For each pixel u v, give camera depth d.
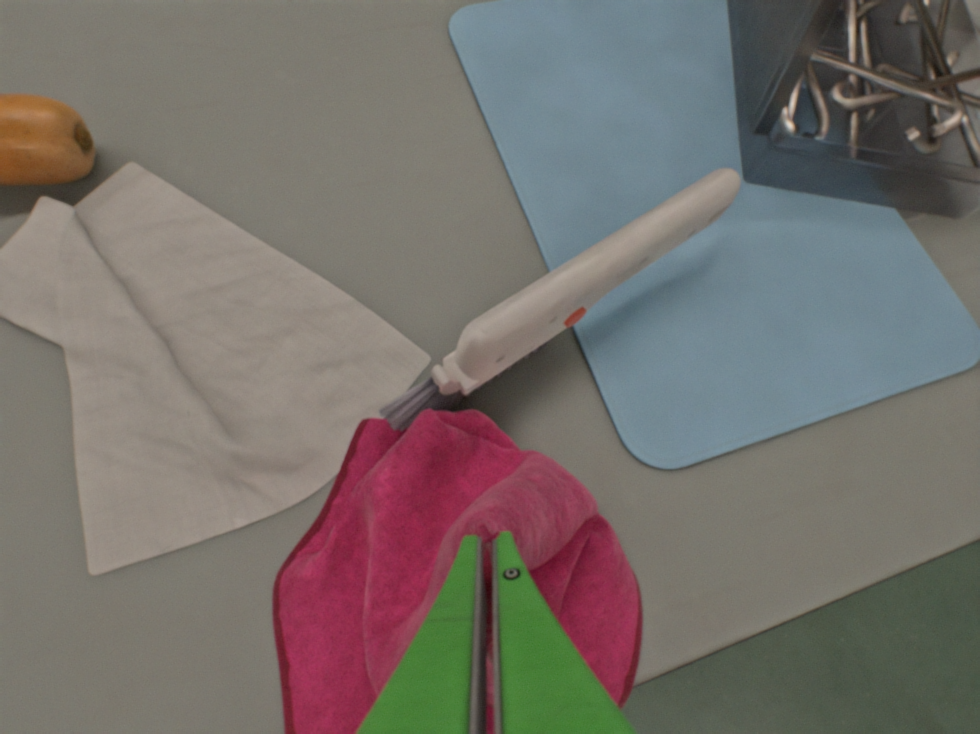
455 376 0.264
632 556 0.275
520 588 0.115
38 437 0.272
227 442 0.260
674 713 1.022
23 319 0.286
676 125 0.386
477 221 0.344
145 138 0.346
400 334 0.309
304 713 0.232
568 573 0.250
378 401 0.293
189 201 0.330
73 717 0.230
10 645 0.238
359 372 0.298
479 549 0.132
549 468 0.224
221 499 0.266
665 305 0.329
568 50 0.406
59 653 0.238
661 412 0.302
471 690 0.093
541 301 0.247
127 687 0.236
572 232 0.344
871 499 0.297
